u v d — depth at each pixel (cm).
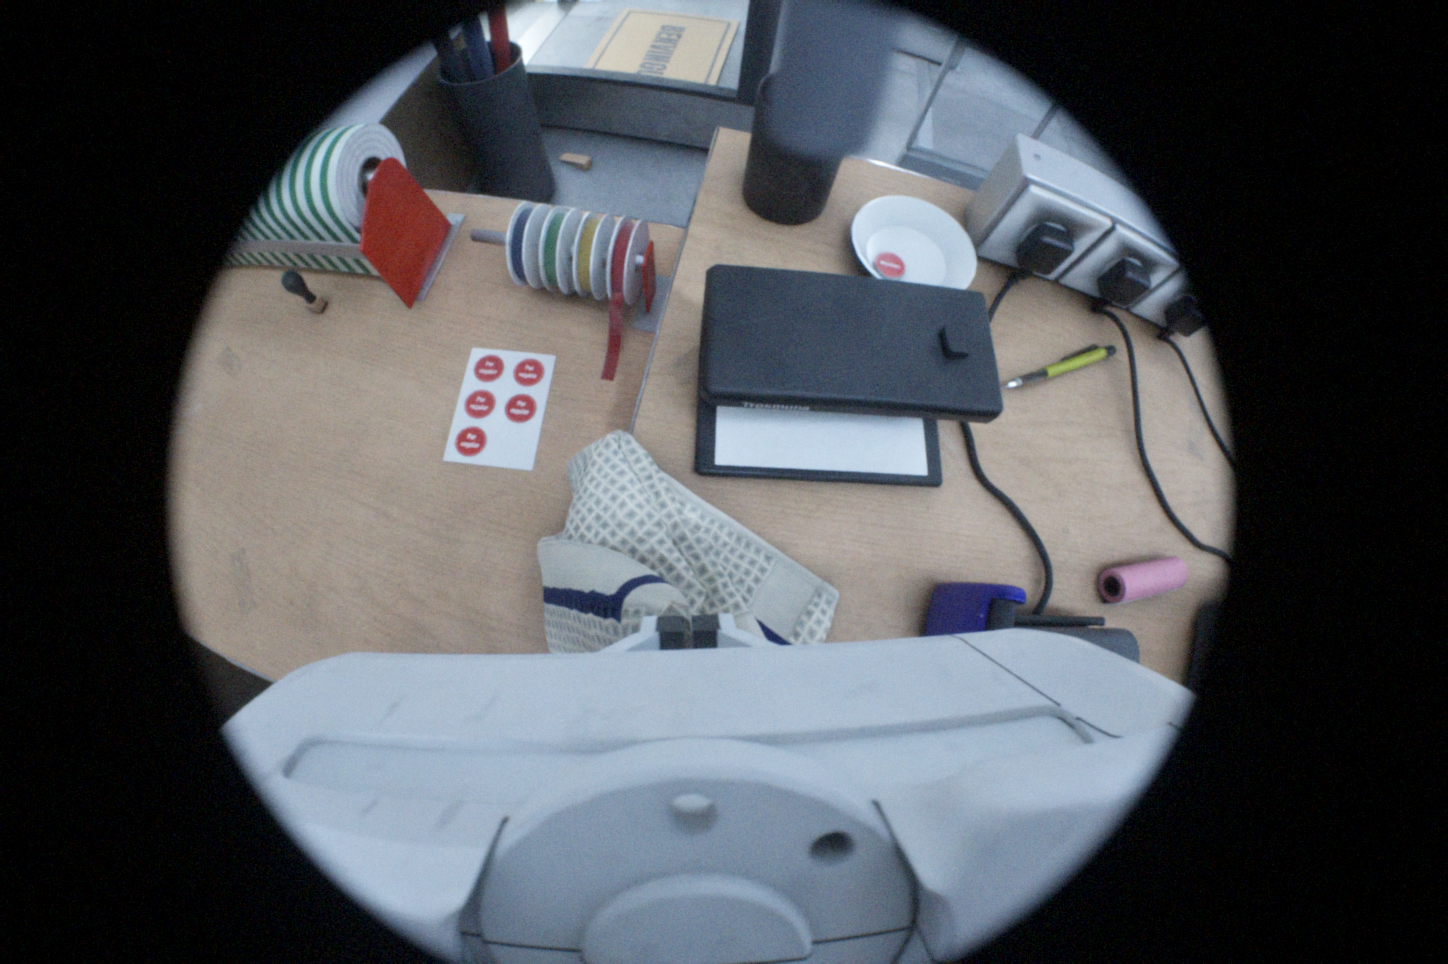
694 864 5.4
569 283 49.8
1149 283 33.9
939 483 34.3
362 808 5.9
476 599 46.0
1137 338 40.2
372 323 52.6
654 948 5.3
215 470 47.4
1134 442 37.4
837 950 5.7
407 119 103.6
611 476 31.3
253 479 47.4
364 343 51.9
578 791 5.3
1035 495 35.7
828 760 7.6
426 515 47.7
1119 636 26.9
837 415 34.9
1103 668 8.7
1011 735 7.8
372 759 7.4
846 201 41.5
